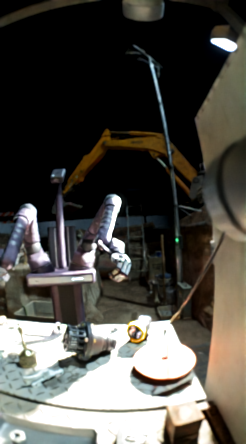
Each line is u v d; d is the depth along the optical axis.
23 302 2.271
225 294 0.266
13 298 2.260
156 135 4.313
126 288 4.096
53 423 0.207
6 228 7.583
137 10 0.406
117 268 0.618
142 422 0.220
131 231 7.400
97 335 0.465
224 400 0.201
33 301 2.185
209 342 1.582
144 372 0.358
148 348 0.466
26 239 1.036
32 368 0.385
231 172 0.106
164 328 0.595
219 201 0.124
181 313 2.347
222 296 0.276
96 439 0.174
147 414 0.240
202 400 0.258
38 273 1.091
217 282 0.297
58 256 1.278
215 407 0.218
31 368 0.384
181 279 2.556
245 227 0.116
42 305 2.179
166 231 4.521
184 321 2.199
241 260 0.223
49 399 0.276
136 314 2.609
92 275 1.131
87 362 0.438
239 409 0.152
